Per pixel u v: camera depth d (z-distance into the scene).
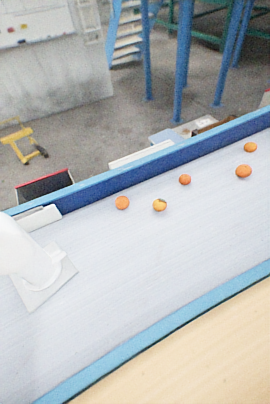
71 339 0.616
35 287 0.702
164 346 0.482
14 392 0.564
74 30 2.994
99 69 3.444
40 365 0.590
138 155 0.977
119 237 0.807
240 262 0.699
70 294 0.694
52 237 0.844
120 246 0.782
